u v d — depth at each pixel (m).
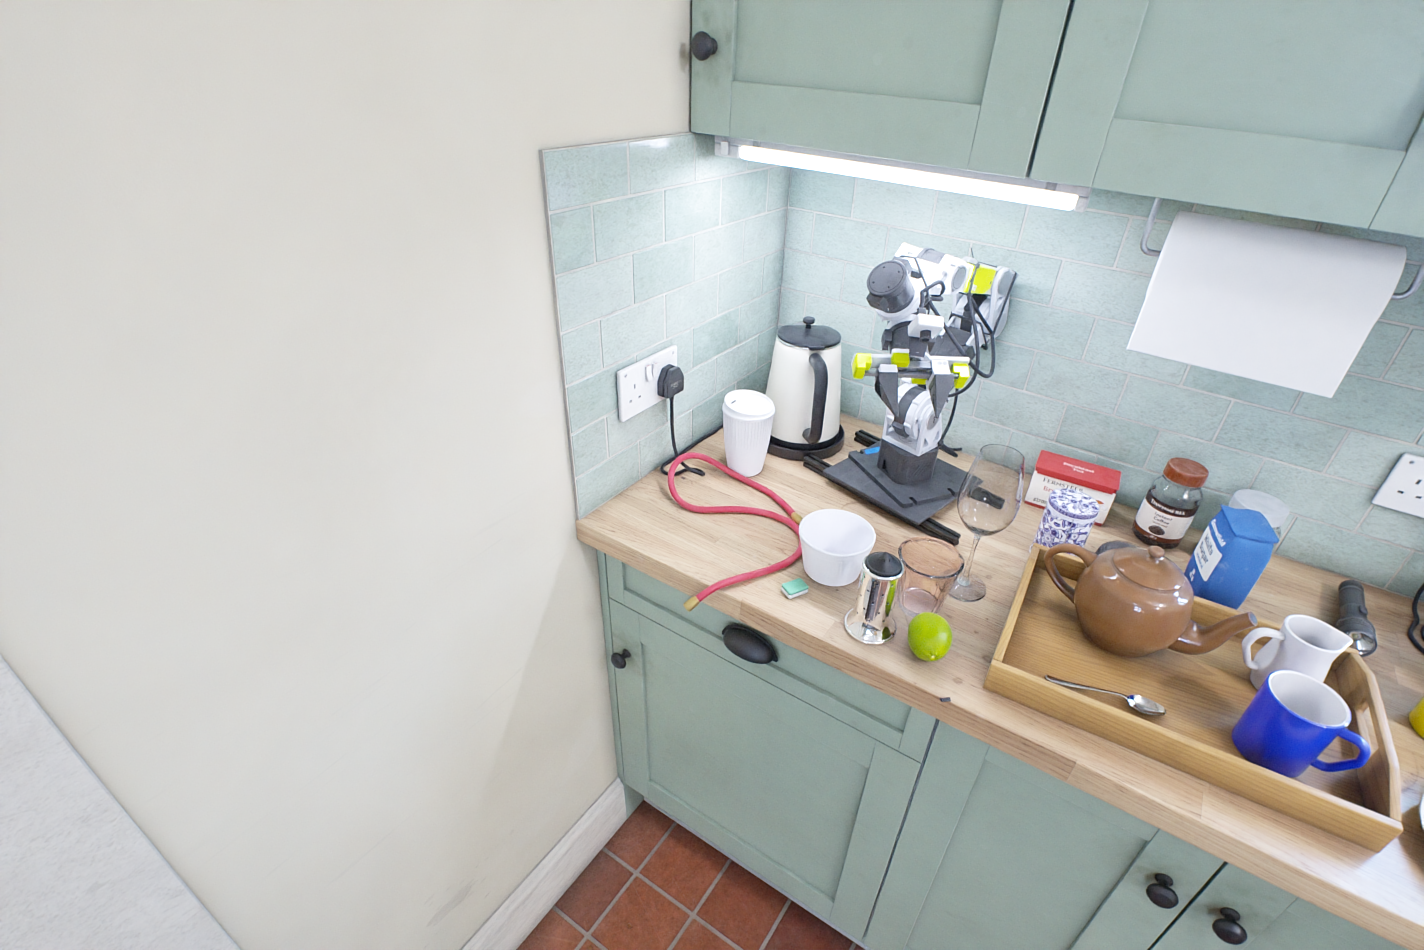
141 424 0.561
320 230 0.629
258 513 0.669
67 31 0.444
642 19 0.866
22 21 0.420
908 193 1.182
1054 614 0.961
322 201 0.622
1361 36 0.606
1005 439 1.287
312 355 0.662
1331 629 0.819
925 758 0.994
